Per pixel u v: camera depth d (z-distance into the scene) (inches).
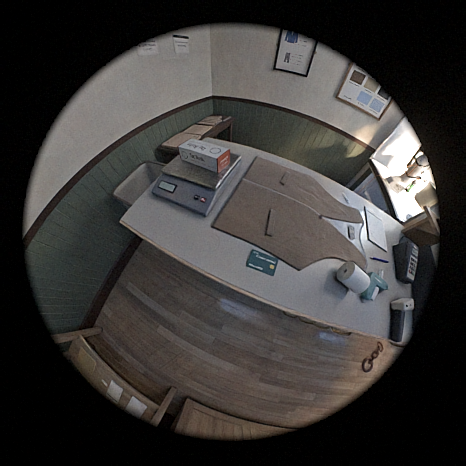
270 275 13.43
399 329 8.21
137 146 32.66
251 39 22.93
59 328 19.87
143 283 44.99
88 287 31.18
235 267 13.72
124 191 33.43
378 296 11.83
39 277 15.23
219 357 34.92
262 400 27.00
